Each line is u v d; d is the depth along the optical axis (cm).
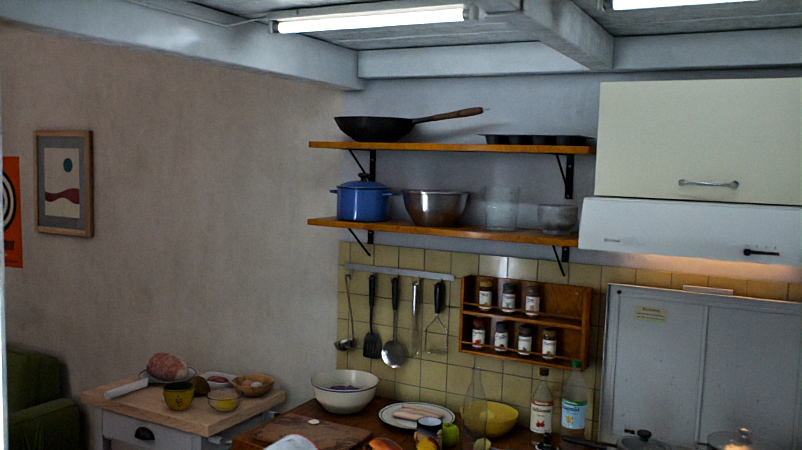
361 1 184.5
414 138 264.6
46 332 373.0
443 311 263.1
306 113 286.5
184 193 320.5
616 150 199.7
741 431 199.9
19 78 369.0
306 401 296.5
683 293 221.3
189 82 314.5
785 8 177.8
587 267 237.0
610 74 230.0
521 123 245.0
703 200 190.1
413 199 239.7
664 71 222.3
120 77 334.4
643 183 197.0
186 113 316.6
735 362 215.4
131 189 336.2
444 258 261.4
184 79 315.8
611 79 229.9
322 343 290.7
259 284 303.9
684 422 223.1
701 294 218.9
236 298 310.5
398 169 268.7
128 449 349.7
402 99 265.8
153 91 325.1
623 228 186.0
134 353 343.0
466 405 250.3
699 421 220.7
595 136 233.6
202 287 319.4
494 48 240.5
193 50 191.6
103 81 340.0
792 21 191.3
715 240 175.6
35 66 362.4
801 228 168.0
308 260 291.1
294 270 294.7
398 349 271.4
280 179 294.9
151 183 329.8
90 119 346.0
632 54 219.8
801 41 198.6
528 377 249.4
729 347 216.0
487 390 257.0
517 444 234.7
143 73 327.3
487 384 256.8
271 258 299.9
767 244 170.3
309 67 239.2
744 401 214.8
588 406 240.1
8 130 376.2
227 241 310.6
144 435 268.9
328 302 287.9
